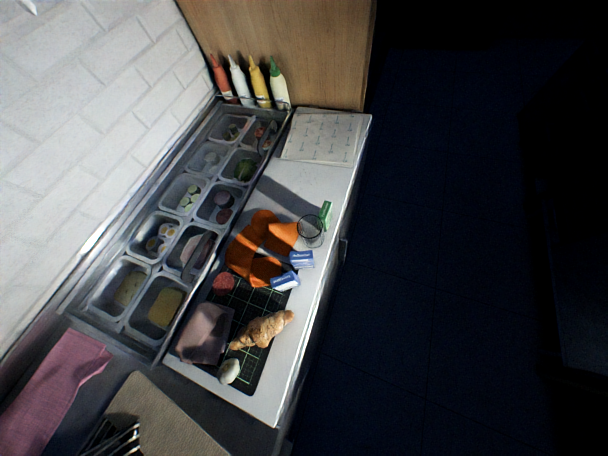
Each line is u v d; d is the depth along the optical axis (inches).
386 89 87.36
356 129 29.36
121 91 23.71
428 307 49.47
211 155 34.10
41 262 21.05
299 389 27.69
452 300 49.45
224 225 26.35
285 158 28.65
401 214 61.09
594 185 40.42
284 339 18.90
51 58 18.44
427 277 52.46
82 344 21.87
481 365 43.44
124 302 24.91
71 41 19.29
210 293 21.64
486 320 46.79
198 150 33.51
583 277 37.87
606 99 42.28
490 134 69.68
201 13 27.01
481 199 59.82
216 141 33.93
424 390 42.88
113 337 20.86
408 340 47.08
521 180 60.77
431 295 50.52
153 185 28.90
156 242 28.17
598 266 36.04
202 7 26.33
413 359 45.42
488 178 62.50
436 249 55.24
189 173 31.42
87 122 21.74
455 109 76.92
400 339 47.37
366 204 64.15
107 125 23.29
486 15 80.40
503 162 64.25
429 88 84.01
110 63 22.23
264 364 18.14
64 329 22.97
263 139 28.07
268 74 31.45
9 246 18.85
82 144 21.74
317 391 45.18
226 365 17.51
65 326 23.11
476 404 40.91
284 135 31.10
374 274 54.52
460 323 47.20
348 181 25.78
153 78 26.47
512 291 48.62
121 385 19.72
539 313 46.06
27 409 19.35
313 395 44.97
